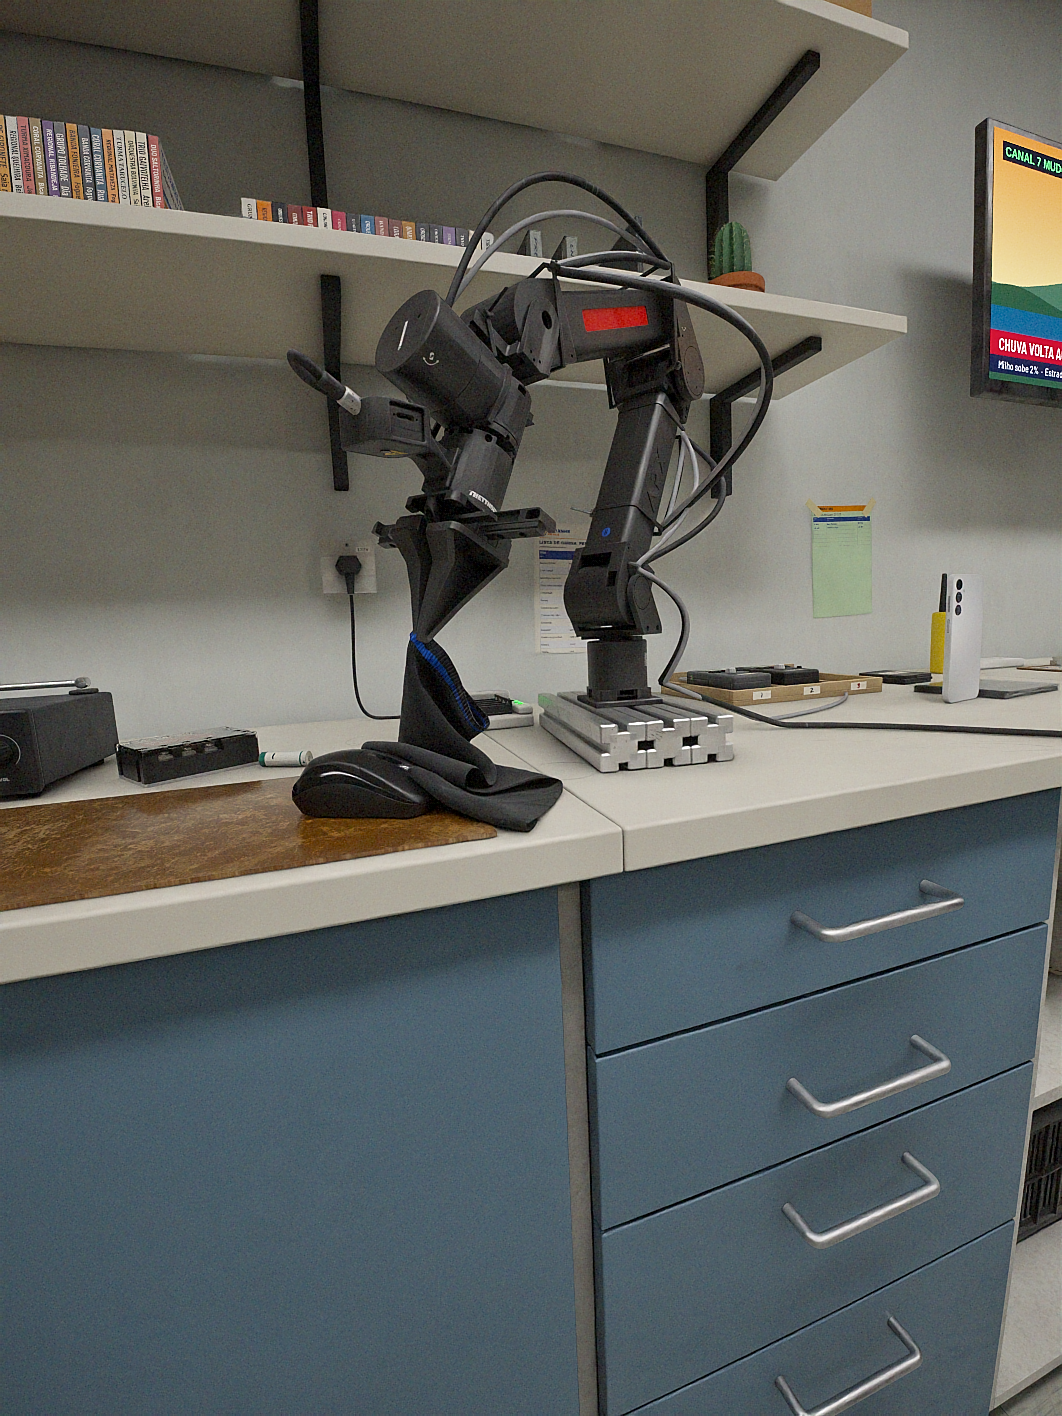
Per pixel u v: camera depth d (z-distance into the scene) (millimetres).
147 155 590
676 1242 449
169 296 633
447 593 436
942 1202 547
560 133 896
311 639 875
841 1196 501
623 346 556
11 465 738
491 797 431
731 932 428
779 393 1011
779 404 1071
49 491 754
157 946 291
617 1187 425
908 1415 578
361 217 709
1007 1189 579
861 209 1077
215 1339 346
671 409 627
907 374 1152
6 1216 303
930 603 1240
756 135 871
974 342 985
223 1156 335
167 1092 322
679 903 411
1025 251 976
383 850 338
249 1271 348
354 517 873
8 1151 300
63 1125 307
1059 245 999
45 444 747
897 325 794
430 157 844
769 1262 484
